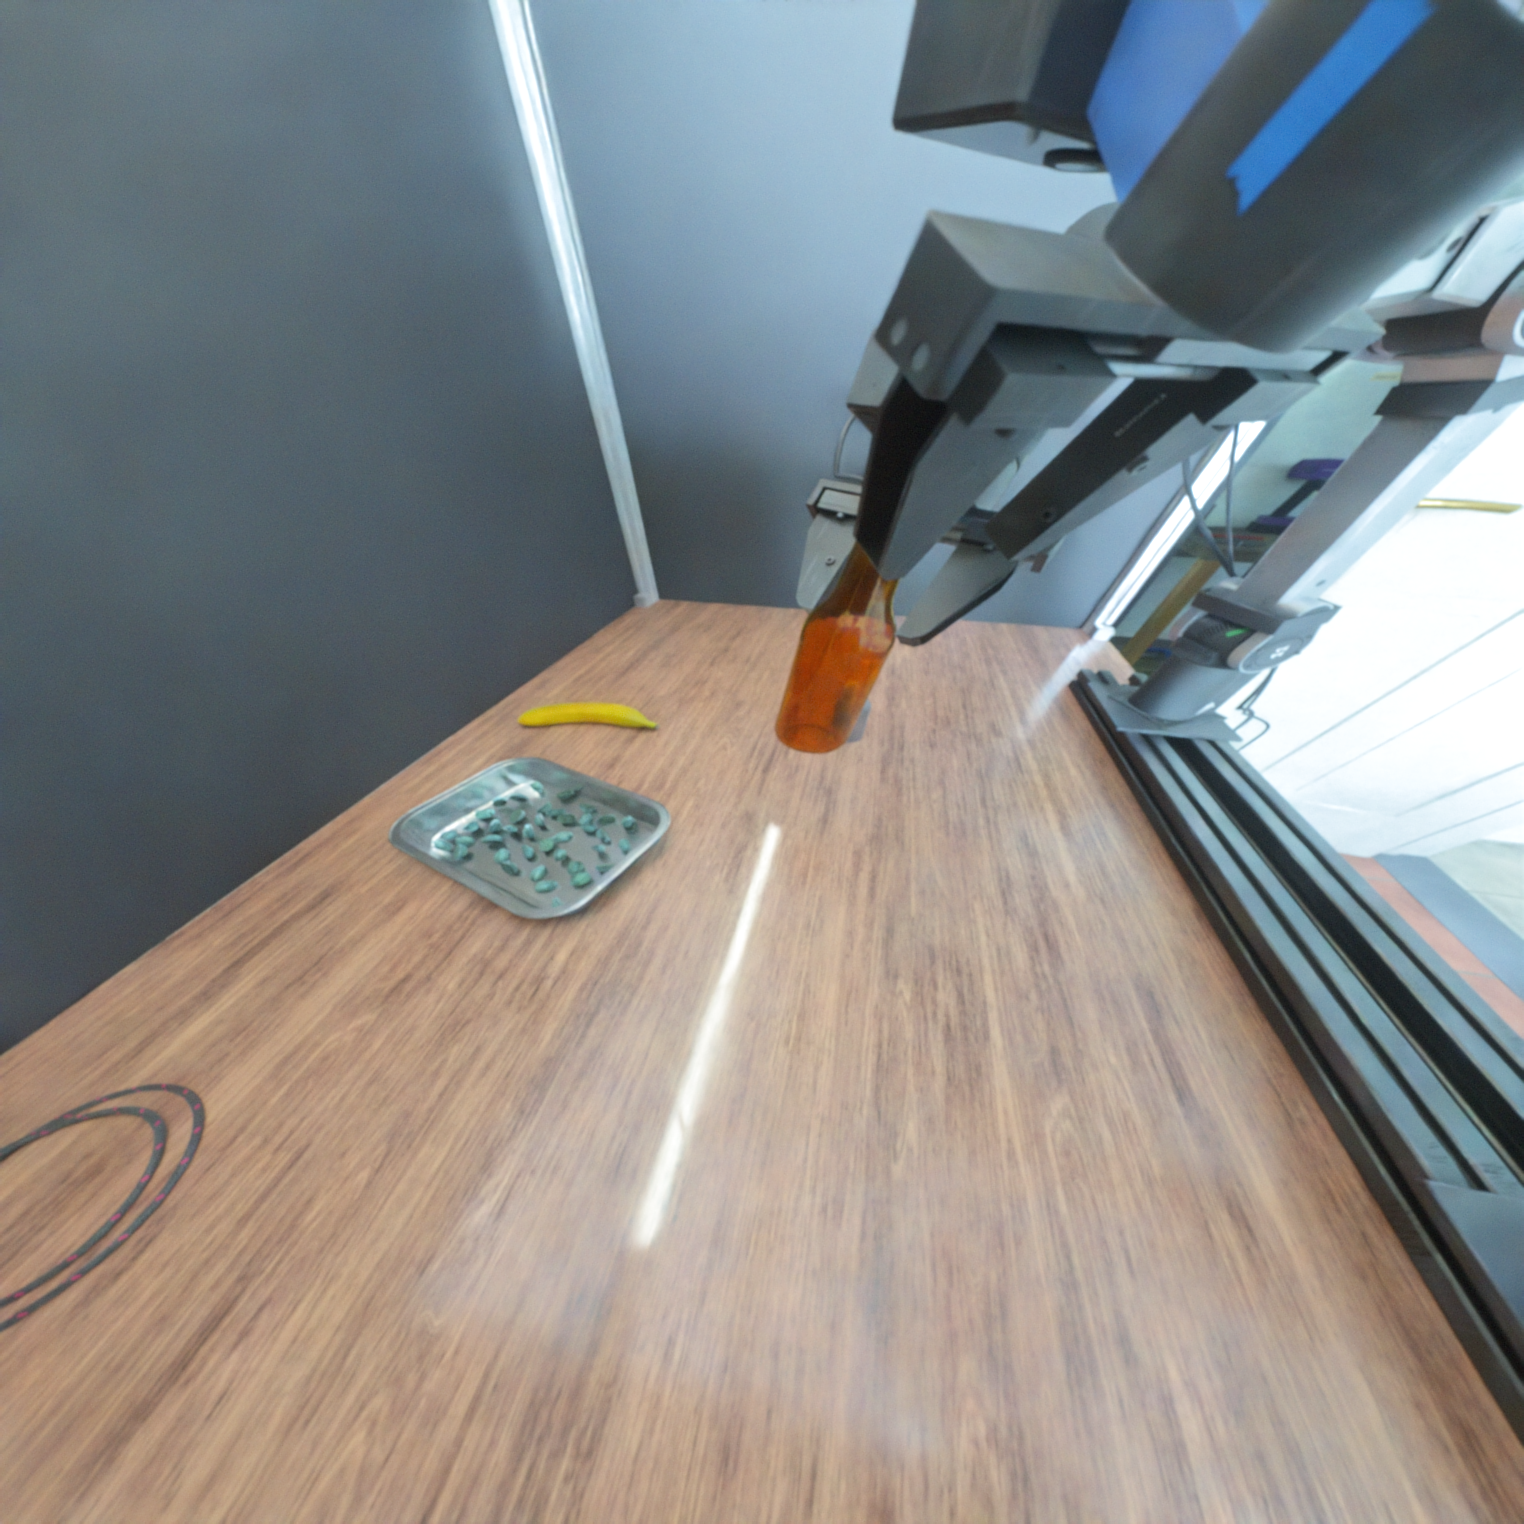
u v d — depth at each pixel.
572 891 0.378
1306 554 0.374
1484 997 0.944
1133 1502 0.167
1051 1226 0.224
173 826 0.333
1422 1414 0.183
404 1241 0.219
